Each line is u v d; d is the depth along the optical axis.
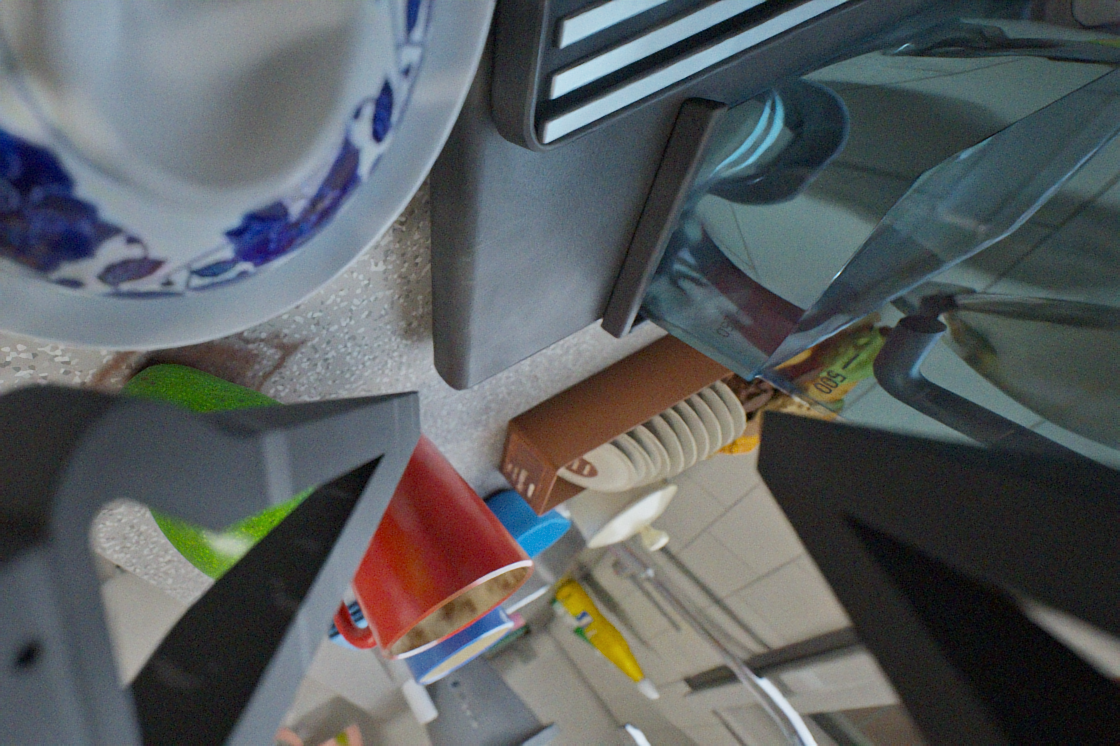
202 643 0.060
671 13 0.119
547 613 1.263
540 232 0.160
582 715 1.318
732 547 0.631
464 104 0.120
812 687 0.576
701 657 0.805
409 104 0.077
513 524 0.381
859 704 0.632
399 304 0.200
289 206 0.063
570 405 0.320
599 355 0.316
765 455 0.067
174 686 0.057
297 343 0.189
